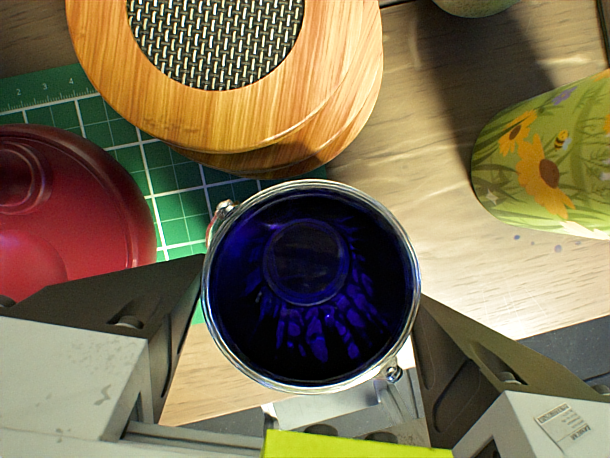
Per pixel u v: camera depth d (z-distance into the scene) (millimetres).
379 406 1010
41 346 65
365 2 129
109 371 64
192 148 121
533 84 173
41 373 61
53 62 164
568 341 1008
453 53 170
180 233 173
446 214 179
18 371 60
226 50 120
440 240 181
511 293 185
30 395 57
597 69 173
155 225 172
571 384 90
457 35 169
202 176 170
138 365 68
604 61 173
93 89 163
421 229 180
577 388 88
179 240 173
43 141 147
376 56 131
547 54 171
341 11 120
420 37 168
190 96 119
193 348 183
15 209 143
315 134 132
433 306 128
